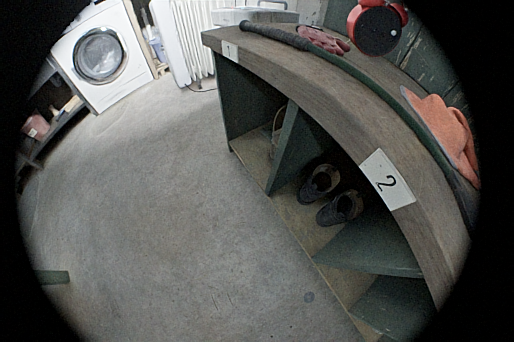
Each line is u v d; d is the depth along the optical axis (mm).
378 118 90
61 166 642
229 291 409
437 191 61
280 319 359
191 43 578
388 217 224
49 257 346
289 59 126
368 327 248
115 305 333
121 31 490
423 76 150
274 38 155
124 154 650
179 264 444
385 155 78
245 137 570
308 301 380
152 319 335
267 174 503
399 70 190
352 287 329
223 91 363
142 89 939
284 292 404
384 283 276
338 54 147
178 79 700
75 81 500
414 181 65
